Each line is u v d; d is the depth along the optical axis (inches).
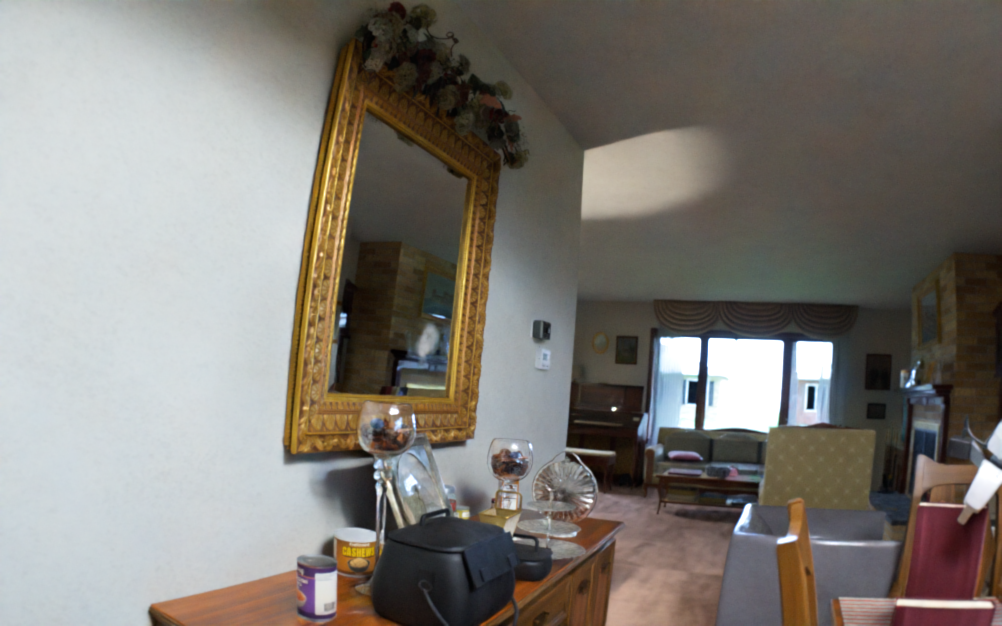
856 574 71.23
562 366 115.13
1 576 24.90
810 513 96.73
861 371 276.62
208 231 41.93
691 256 210.92
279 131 47.99
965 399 151.83
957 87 71.41
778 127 100.50
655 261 224.84
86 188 31.74
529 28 79.25
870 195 125.74
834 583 72.40
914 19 59.21
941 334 171.85
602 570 77.02
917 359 205.30
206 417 42.19
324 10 51.24
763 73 82.76
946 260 166.50
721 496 233.33
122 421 35.08
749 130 103.93
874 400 271.97
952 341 159.17
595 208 165.16
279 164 48.39
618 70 88.99
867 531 90.92
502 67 87.40
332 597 40.47
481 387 84.69
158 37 35.15
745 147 111.94
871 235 156.74
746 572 78.37
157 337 37.98
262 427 47.74
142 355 36.77
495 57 85.10
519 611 51.89
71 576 29.89
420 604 40.36
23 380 28.02
